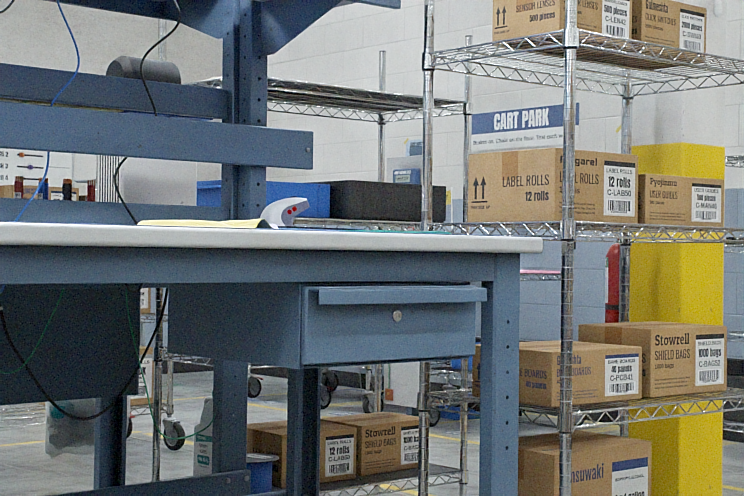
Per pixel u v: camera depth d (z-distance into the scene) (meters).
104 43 8.747
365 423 4.030
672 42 2.957
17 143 2.606
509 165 2.802
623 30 2.842
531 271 6.286
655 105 3.552
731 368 6.052
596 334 3.034
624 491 2.854
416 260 2.378
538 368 2.728
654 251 3.545
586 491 2.766
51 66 8.496
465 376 4.117
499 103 7.286
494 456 2.515
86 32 8.660
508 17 2.808
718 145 3.591
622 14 2.839
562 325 2.614
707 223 3.050
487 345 2.527
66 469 5.077
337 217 3.950
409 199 4.071
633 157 2.865
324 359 2.227
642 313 3.574
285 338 2.244
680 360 2.986
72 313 3.266
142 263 1.998
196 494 3.225
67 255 1.915
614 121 6.647
